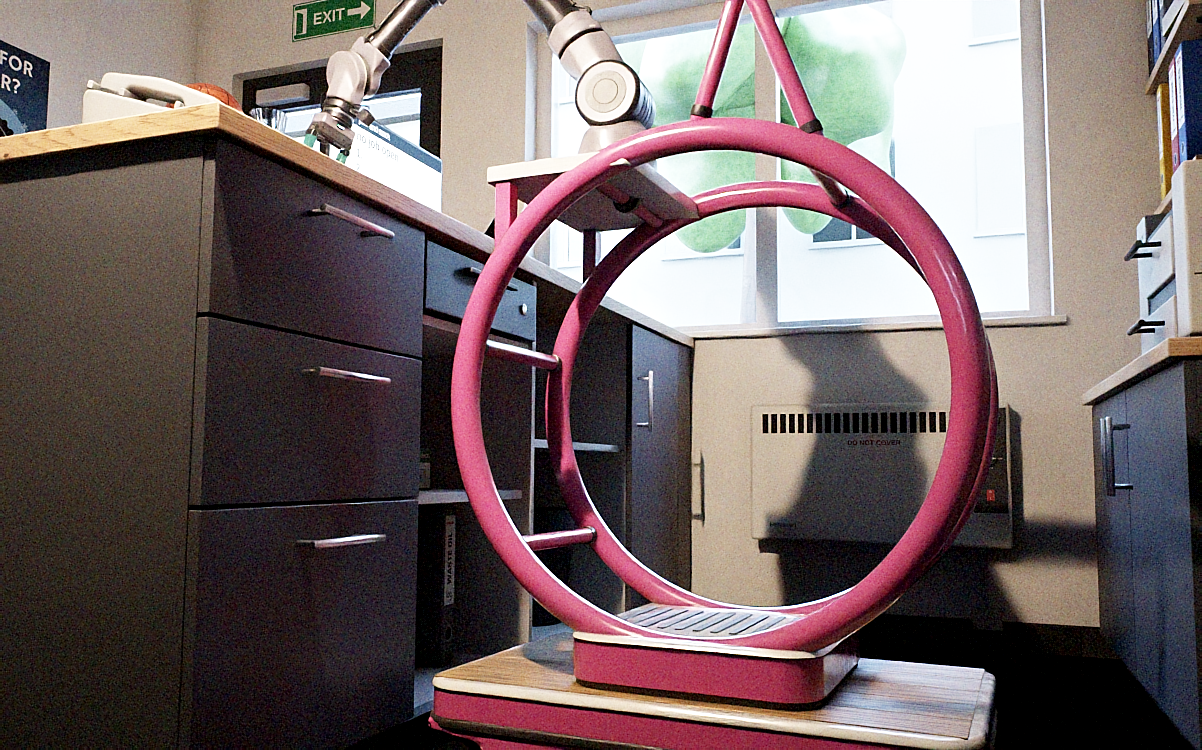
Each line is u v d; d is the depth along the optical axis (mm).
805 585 3027
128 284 1209
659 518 2845
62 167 1270
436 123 3752
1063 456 2789
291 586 1289
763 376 3133
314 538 1337
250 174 1234
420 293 1615
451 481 2121
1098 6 2856
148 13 3922
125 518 1178
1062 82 2875
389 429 1518
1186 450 1531
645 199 1669
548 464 2711
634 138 1469
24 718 1212
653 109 1820
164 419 1169
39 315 1262
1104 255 2794
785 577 3052
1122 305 2766
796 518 2958
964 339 1244
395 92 3862
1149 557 1861
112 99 1312
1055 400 2809
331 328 1384
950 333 1258
